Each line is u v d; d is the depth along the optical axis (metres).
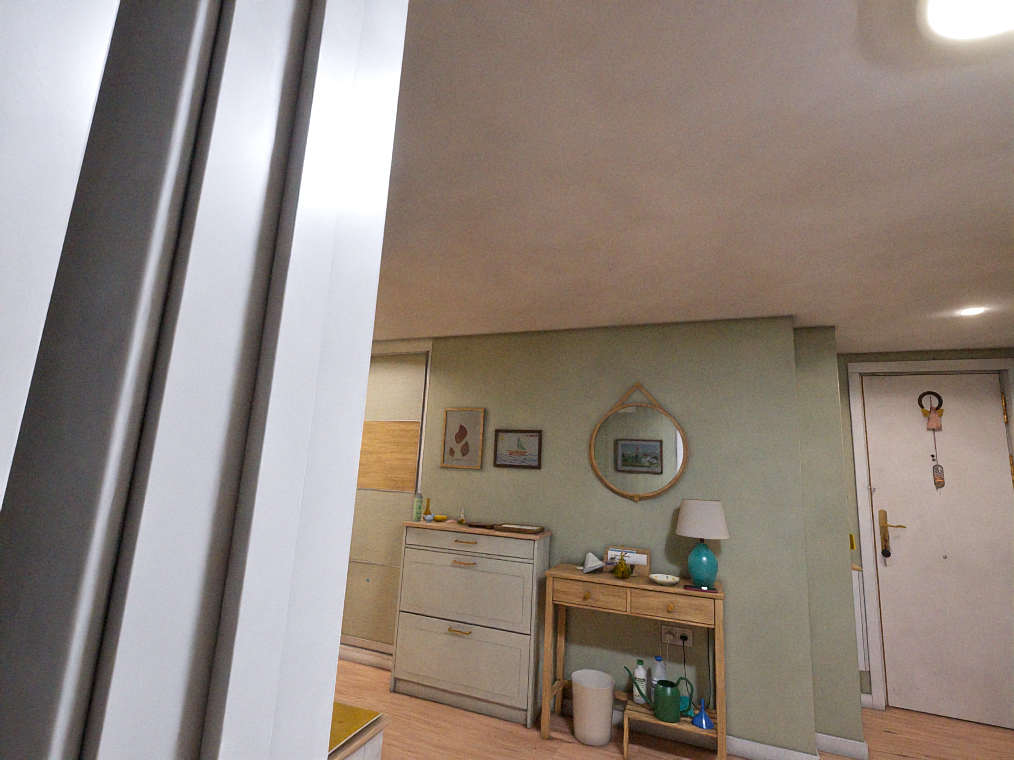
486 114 1.260
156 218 0.195
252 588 0.213
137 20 0.228
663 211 1.675
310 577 0.258
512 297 2.586
